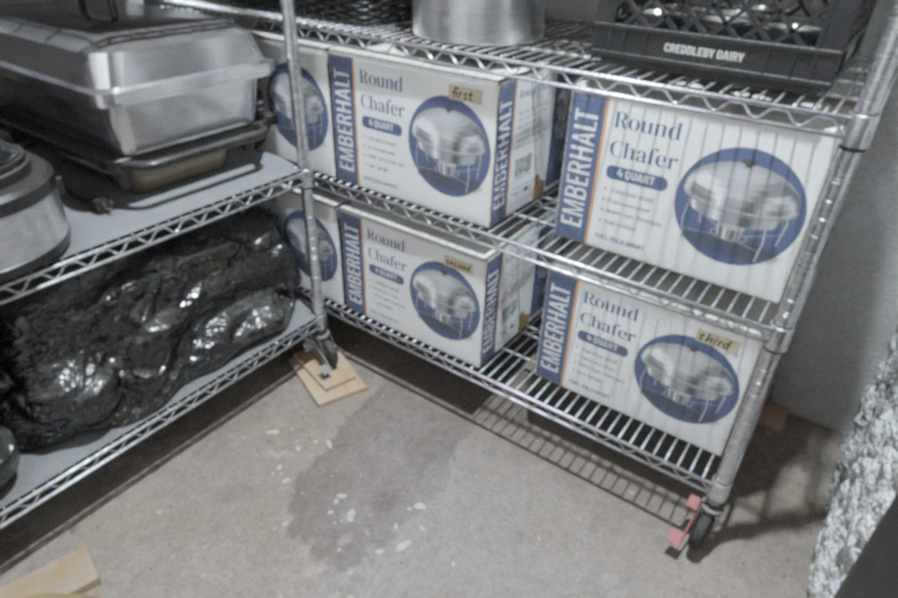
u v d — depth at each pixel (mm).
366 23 1158
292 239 1522
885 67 697
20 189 841
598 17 908
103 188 1163
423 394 1501
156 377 1143
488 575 1097
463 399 1490
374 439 1370
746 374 1028
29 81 1021
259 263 1327
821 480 1306
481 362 1324
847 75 1134
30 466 1061
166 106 1037
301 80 1197
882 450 924
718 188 926
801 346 1396
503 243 1239
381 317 1447
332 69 1206
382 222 1308
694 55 856
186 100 1062
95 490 1230
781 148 854
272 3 1286
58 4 1215
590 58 975
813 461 1351
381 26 1174
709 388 1079
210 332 1267
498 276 1252
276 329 1372
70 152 1062
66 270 1058
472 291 1239
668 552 1147
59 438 1087
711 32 830
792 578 1109
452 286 1265
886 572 345
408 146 1175
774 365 927
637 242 1042
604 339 1168
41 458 1076
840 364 1362
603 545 1156
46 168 908
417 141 1157
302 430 1387
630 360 1153
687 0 831
